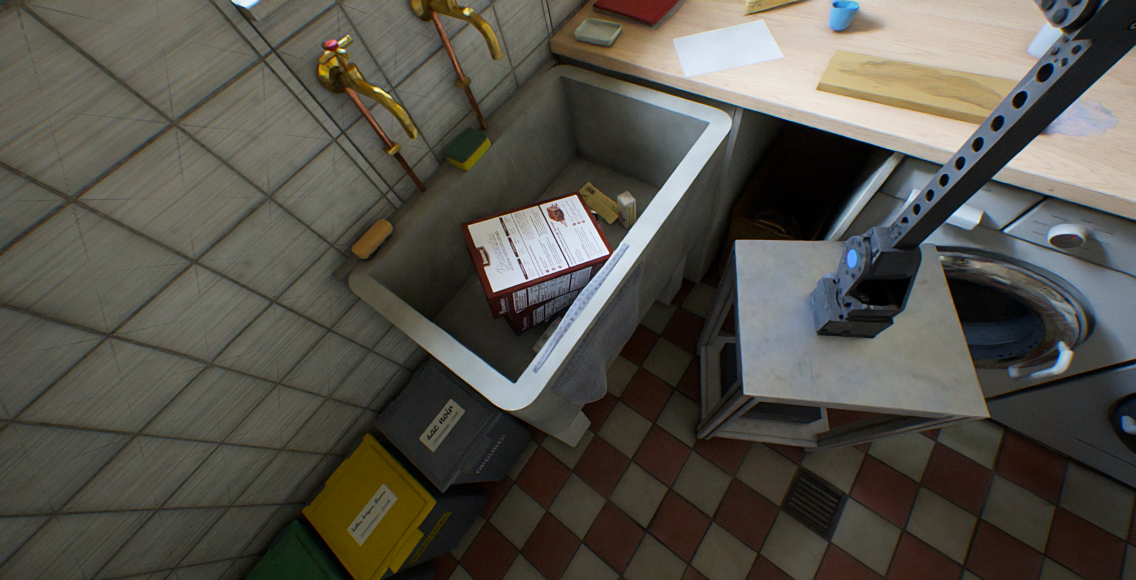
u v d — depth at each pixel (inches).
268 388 32.71
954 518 44.76
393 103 23.39
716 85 32.59
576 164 48.12
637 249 28.48
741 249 32.72
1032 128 15.00
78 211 19.52
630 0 39.31
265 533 40.27
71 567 26.96
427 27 29.23
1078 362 34.93
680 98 34.83
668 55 35.34
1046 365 37.16
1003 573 42.04
